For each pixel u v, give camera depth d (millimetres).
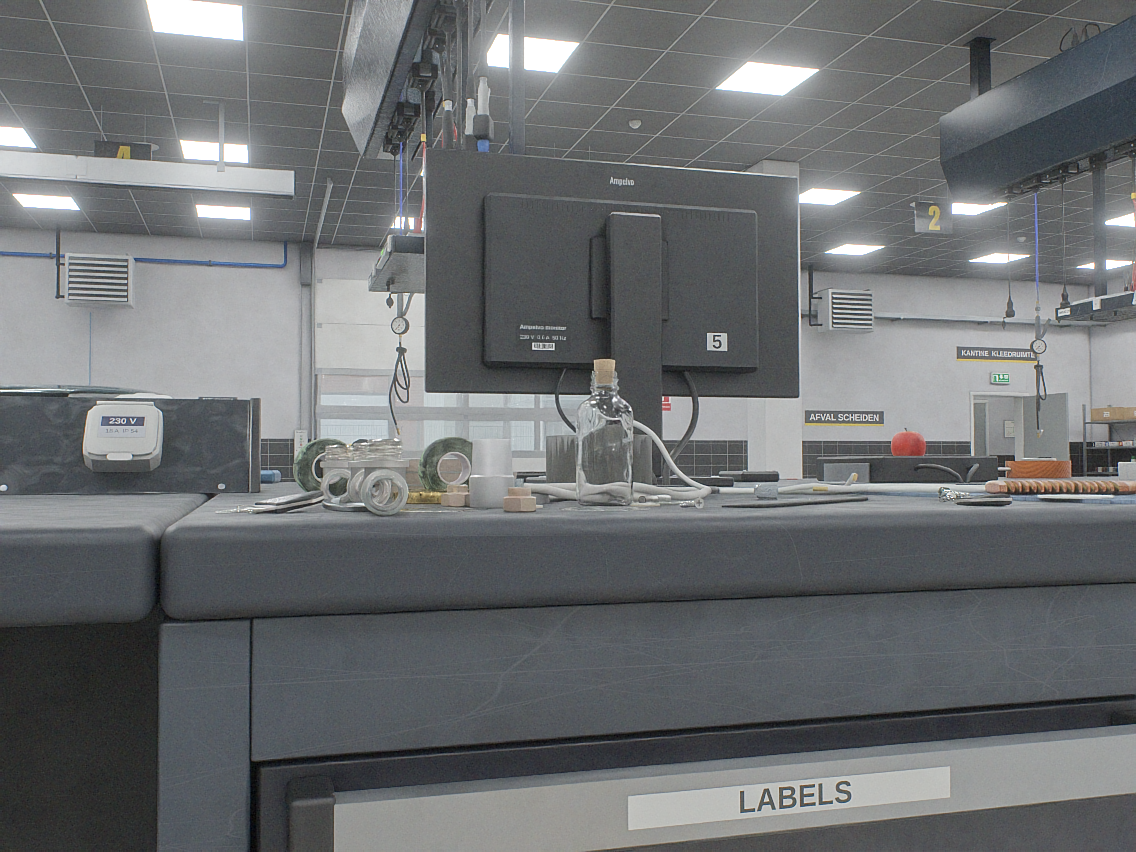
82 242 12996
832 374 15757
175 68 7703
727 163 10169
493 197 1419
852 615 654
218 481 1152
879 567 646
